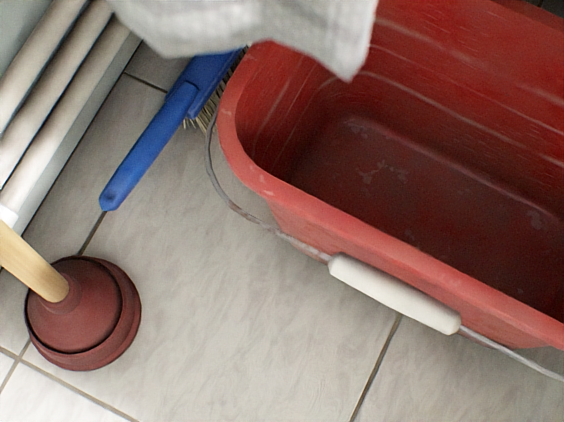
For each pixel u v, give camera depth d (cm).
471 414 73.5
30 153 70.0
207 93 77.4
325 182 80.2
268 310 76.7
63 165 81.4
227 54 78.4
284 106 68.2
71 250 78.7
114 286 72.4
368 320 76.3
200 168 81.3
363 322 76.2
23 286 77.6
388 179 80.3
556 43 60.2
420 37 67.5
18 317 76.6
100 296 70.2
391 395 74.1
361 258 65.3
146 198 80.3
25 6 62.3
